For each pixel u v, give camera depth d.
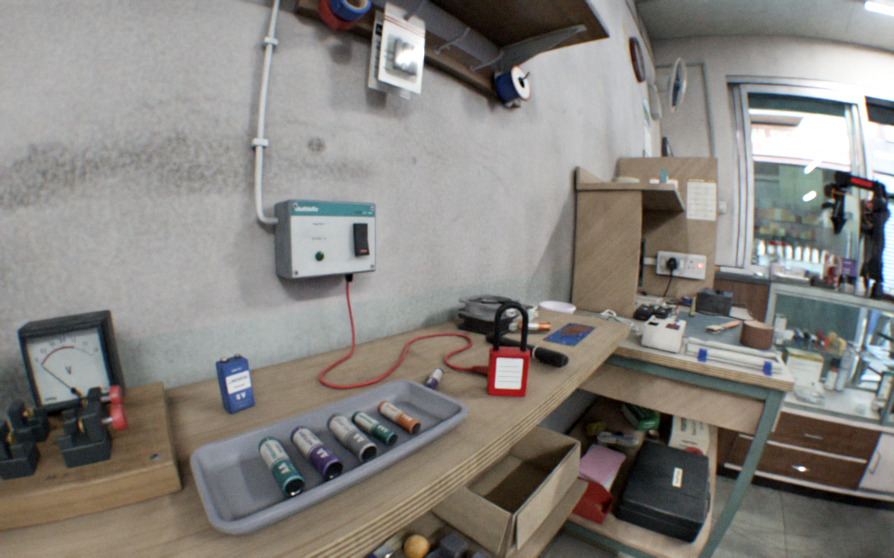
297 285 0.373
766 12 1.178
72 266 0.189
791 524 0.682
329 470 0.177
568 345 0.443
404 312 0.502
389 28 0.346
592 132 1.012
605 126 1.121
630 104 1.449
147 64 0.203
